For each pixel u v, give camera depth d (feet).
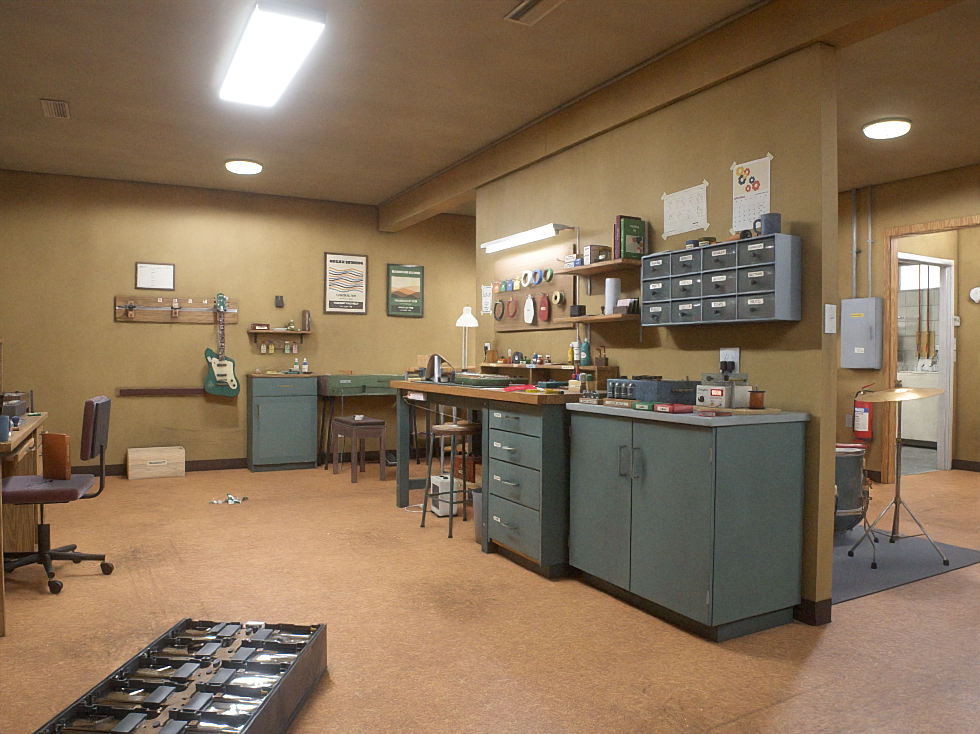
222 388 21.270
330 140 16.692
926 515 15.809
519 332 16.083
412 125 15.596
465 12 10.351
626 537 9.963
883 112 14.184
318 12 10.238
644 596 9.614
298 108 14.478
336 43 11.404
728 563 8.707
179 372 21.168
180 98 13.808
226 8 10.155
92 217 19.969
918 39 10.807
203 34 10.994
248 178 20.284
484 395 12.604
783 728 6.637
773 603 9.118
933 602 10.066
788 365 9.682
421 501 17.399
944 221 18.404
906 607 9.888
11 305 19.033
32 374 19.305
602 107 13.152
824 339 9.243
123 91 13.362
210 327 21.576
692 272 10.604
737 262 9.833
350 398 23.713
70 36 10.914
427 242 24.956
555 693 7.417
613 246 12.162
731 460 8.699
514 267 16.140
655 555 9.427
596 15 10.399
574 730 6.654
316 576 11.342
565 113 14.228
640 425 9.714
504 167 16.431
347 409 23.669
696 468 8.776
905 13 8.304
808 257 9.391
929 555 12.468
